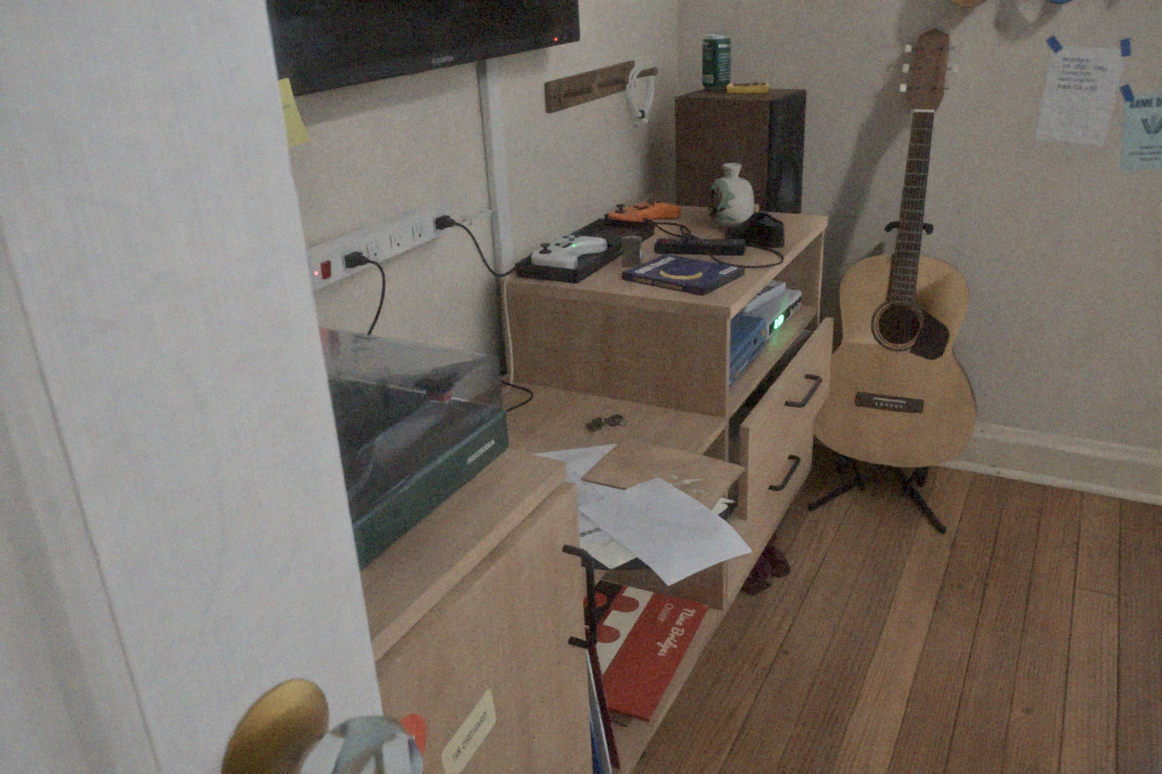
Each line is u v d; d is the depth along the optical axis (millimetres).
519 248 1885
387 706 826
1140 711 1673
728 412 1642
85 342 295
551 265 1718
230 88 326
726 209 1941
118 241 299
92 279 293
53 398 288
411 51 1370
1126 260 2143
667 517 1341
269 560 378
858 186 2353
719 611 1791
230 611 364
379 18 1300
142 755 340
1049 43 2054
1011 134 2155
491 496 1031
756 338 1828
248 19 328
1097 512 2256
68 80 277
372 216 1481
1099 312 2209
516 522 1013
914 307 2184
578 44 1975
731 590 1820
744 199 1937
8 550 295
